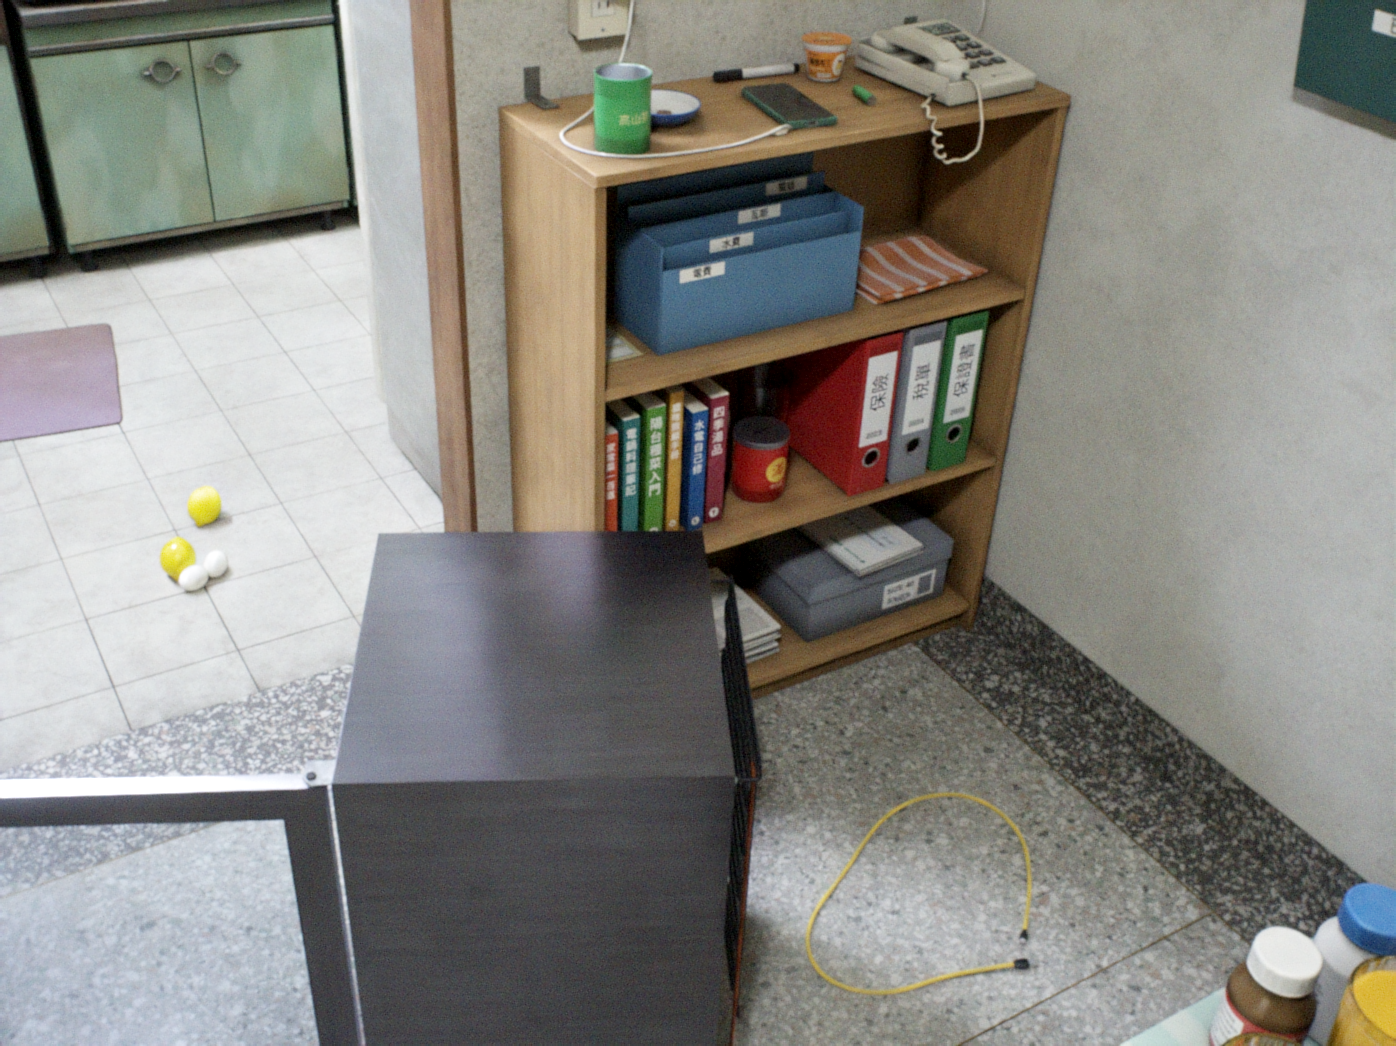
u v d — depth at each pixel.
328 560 2.748
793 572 2.465
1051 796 2.299
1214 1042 1.008
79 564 2.709
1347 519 1.914
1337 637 1.976
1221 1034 0.998
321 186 3.887
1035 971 2.015
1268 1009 0.963
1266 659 2.095
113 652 2.505
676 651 1.589
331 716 2.391
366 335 3.510
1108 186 2.124
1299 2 1.781
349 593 2.666
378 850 1.457
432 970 1.559
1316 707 2.038
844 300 2.171
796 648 2.484
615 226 2.057
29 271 3.735
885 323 2.158
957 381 2.317
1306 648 2.027
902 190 2.412
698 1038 1.651
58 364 3.325
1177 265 2.051
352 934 1.521
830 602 2.475
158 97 3.566
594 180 1.783
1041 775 2.337
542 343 2.052
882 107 2.031
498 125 2.015
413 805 1.427
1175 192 2.020
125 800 1.400
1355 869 2.052
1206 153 1.958
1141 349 2.149
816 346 2.110
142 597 2.634
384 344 2.932
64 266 3.766
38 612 2.587
